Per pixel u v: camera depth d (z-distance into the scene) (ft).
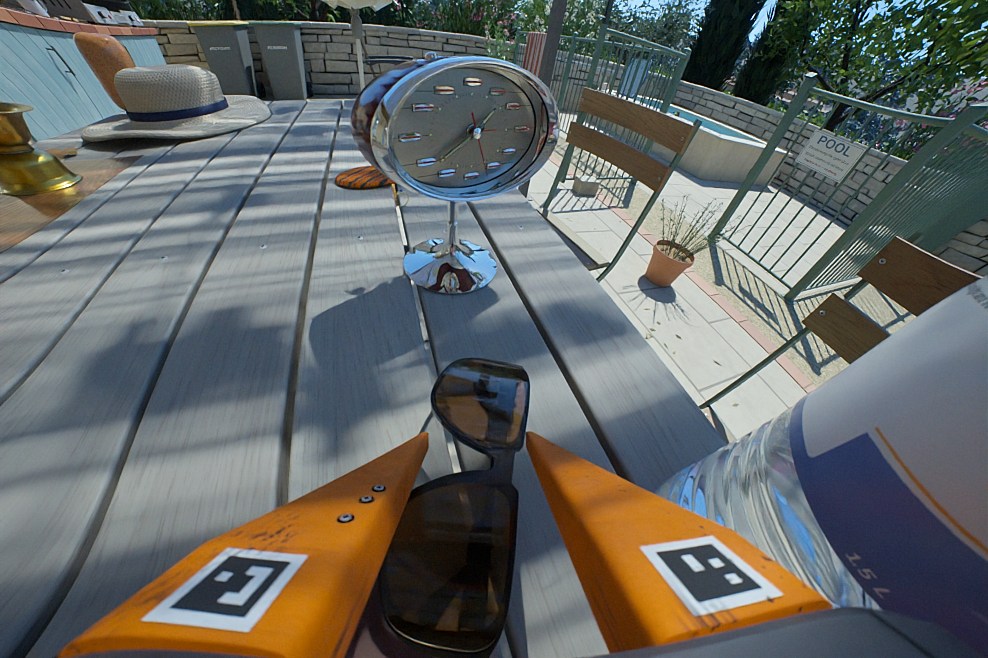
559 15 4.659
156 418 0.520
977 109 3.057
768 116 13.395
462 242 1.078
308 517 0.222
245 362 0.642
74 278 0.731
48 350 0.580
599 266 2.893
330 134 1.841
